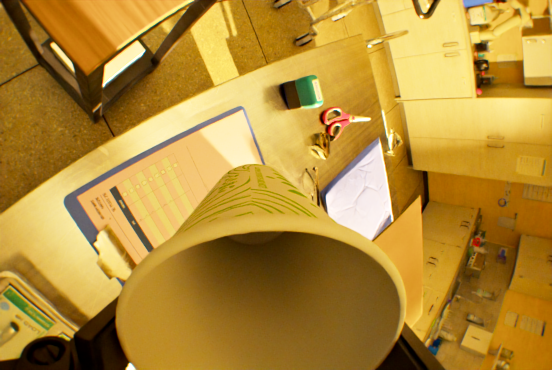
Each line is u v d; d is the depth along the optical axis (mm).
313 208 71
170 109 356
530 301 2075
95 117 757
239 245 160
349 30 1960
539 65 1497
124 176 325
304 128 536
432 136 2507
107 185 311
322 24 1746
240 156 443
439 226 3054
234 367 85
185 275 101
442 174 3193
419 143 2679
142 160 338
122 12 290
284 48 1557
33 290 242
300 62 503
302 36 1527
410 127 2658
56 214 271
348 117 613
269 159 489
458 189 3105
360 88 651
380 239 409
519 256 2344
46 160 844
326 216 69
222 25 1263
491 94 1877
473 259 2670
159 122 349
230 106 420
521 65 1768
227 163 429
